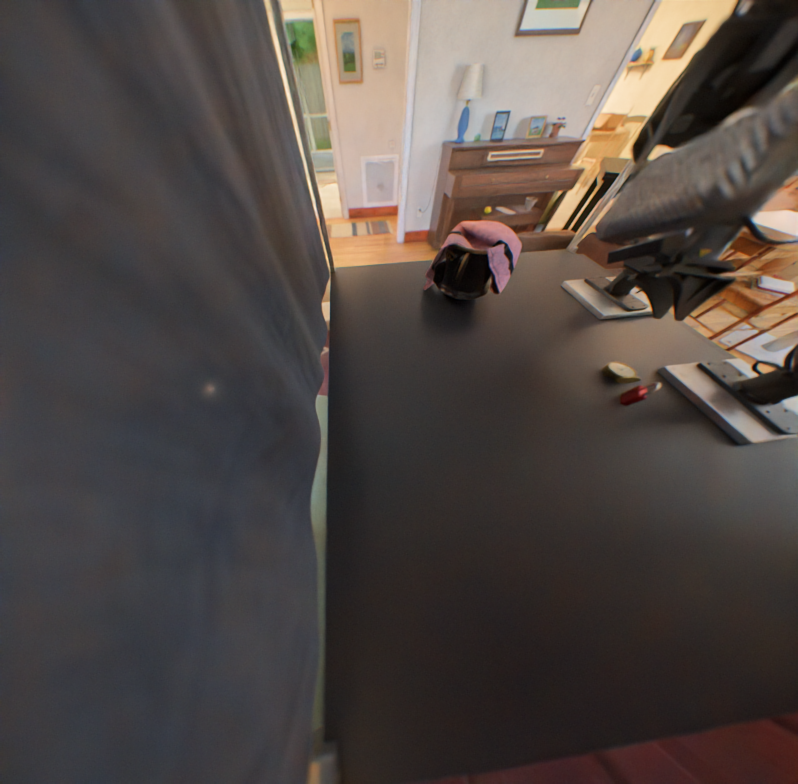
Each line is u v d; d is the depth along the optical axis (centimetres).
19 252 6.9
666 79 307.0
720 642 25.5
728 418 40.2
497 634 26.6
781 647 25.1
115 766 7.3
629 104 349.9
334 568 30.7
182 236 14.1
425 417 44.2
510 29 166.3
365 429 43.0
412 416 44.4
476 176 200.5
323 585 50.5
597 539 31.7
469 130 211.5
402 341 57.4
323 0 200.5
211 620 12.3
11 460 6.8
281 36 40.3
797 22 19.9
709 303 201.6
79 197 8.4
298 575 24.2
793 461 37.1
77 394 8.3
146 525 10.4
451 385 48.6
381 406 46.0
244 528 17.6
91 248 8.7
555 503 34.6
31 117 7.3
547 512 33.9
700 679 24.0
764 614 26.7
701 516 32.9
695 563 29.8
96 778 6.8
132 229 10.3
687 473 36.6
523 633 26.5
